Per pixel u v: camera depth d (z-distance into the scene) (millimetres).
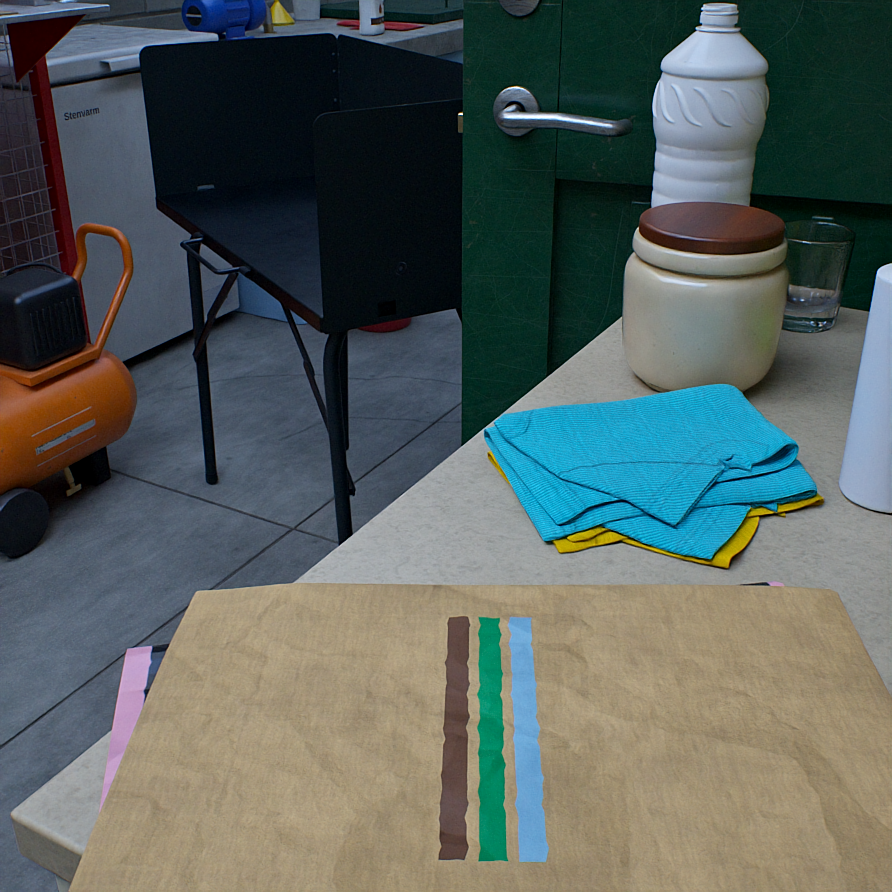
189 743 484
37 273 2298
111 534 2328
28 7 2109
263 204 2168
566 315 1291
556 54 1151
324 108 2341
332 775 466
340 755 477
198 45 2161
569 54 1147
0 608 2091
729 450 691
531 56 1161
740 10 1074
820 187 1118
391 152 1550
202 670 529
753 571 608
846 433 759
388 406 2894
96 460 2491
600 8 1117
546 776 465
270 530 2340
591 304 1274
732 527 637
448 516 662
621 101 1149
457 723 495
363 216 1568
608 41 1128
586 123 1110
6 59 2638
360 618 565
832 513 663
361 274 1603
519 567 612
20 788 1674
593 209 1226
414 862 425
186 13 3380
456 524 654
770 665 531
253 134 2286
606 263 1247
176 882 416
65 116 2704
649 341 794
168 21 3727
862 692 511
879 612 573
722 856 427
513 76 1176
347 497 1809
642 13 1105
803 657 536
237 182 2309
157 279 3108
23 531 2236
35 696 1863
